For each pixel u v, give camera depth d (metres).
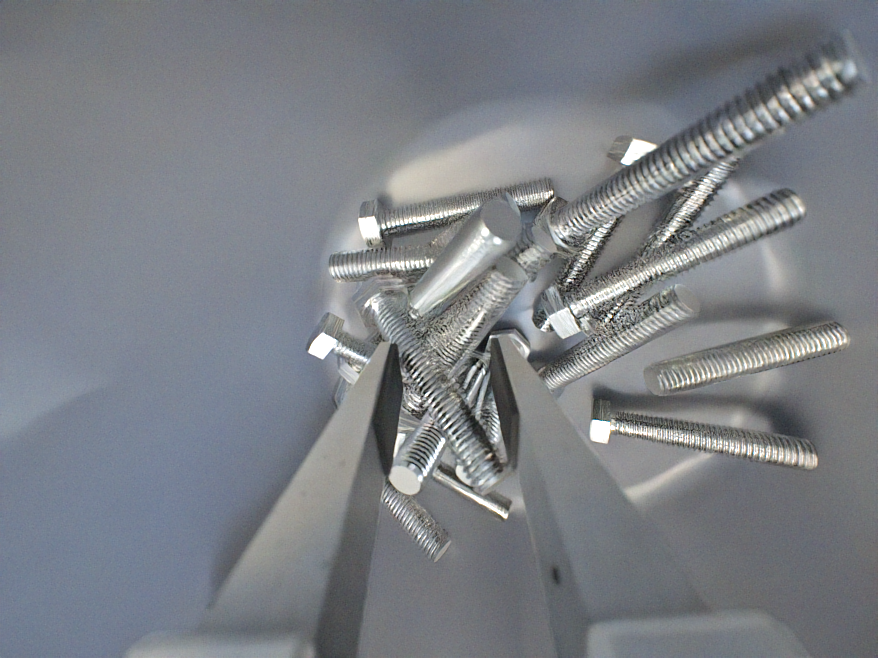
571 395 0.162
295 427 0.161
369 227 0.131
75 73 0.053
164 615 0.109
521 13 0.077
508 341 0.096
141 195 0.077
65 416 0.088
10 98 0.051
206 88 0.068
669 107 0.107
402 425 0.133
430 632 0.152
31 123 0.055
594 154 0.123
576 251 0.115
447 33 0.081
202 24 0.057
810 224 0.108
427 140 0.129
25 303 0.072
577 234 0.111
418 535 0.133
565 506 0.052
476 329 0.099
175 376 0.112
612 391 0.157
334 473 0.060
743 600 0.129
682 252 0.104
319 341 0.134
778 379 0.137
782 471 0.134
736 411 0.149
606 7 0.075
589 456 0.060
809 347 0.112
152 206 0.081
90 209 0.071
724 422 0.152
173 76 0.062
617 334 0.113
